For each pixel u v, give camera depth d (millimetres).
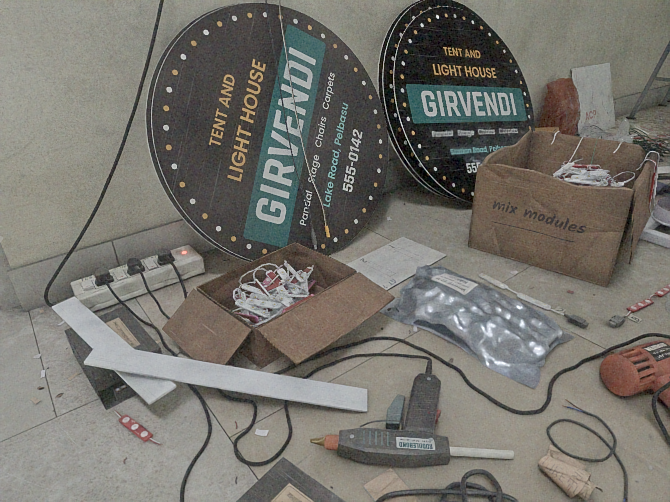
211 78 951
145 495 574
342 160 1134
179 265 1014
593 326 844
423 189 1486
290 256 1002
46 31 798
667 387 644
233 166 980
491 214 1059
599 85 2042
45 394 733
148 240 1053
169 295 984
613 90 2214
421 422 627
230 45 972
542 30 1684
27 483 589
